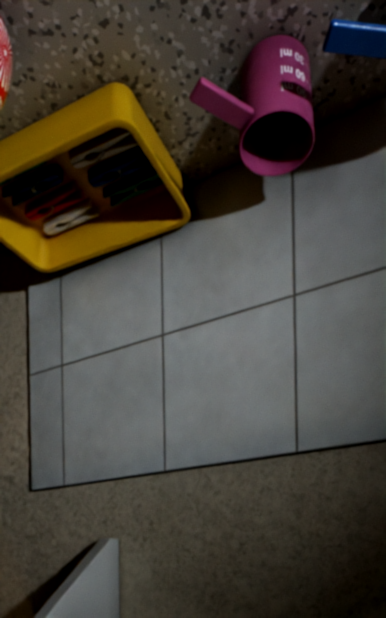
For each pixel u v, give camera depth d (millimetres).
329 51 335
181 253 524
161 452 538
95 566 535
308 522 468
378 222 428
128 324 558
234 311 495
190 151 478
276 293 473
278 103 372
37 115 438
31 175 496
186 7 357
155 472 542
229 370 498
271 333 476
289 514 477
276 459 483
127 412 560
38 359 627
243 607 501
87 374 588
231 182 495
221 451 503
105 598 550
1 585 675
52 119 431
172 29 371
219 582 514
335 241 446
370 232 431
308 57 389
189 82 411
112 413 570
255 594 495
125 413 561
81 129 415
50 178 490
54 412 614
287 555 478
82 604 516
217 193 503
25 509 652
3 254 669
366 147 433
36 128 438
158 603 551
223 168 498
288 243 467
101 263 577
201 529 524
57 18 363
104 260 574
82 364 592
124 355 561
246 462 498
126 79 408
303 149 416
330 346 449
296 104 374
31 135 440
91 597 529
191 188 518
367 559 442
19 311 654
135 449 555
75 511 609
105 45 382
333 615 457
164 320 535
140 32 373
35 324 629
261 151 429
